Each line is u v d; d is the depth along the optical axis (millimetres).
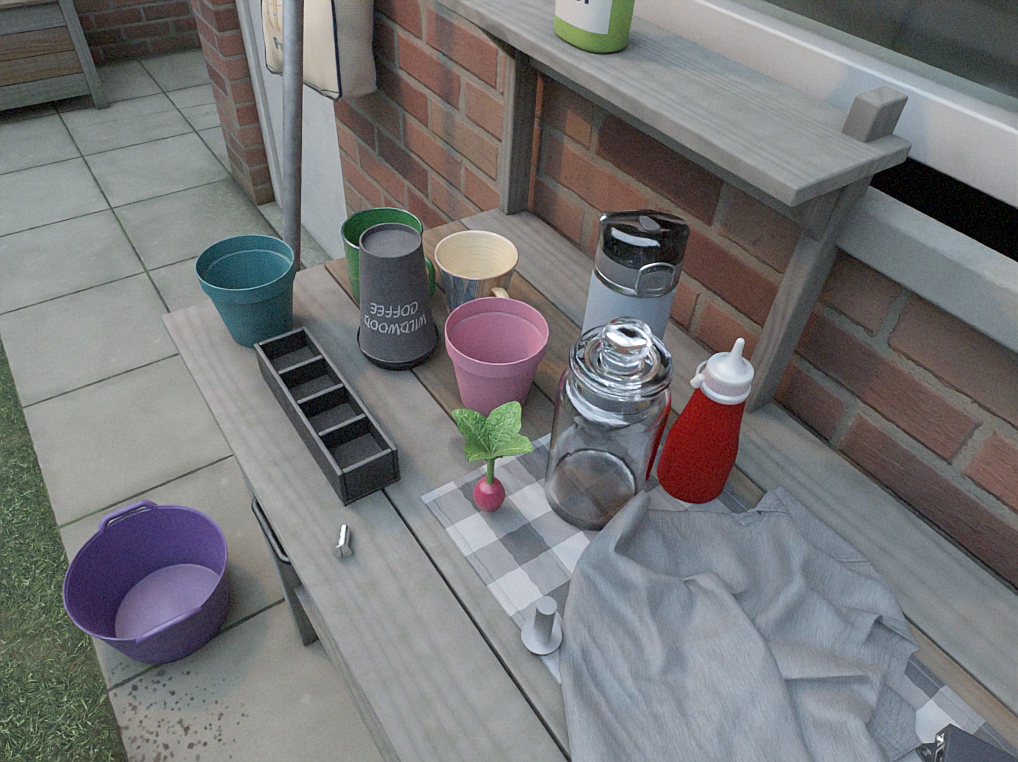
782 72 777
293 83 1149
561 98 976
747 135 592
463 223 1083
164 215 2589
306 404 746
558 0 708
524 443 625
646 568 632
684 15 855
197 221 2571
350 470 683
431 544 686
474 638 622
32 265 2351
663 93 644
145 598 1544
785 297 717
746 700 577
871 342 720
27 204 2603
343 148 1712
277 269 879
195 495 1740
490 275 934
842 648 624
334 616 631
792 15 803
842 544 702
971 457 677
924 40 1944
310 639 1480
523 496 729
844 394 772
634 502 659
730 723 572
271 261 876
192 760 1326
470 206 1302
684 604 633
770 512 705
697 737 568
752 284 820
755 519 721
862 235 646
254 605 1546
